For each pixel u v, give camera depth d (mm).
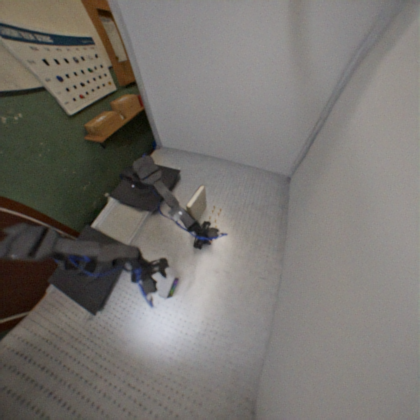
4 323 969
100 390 435
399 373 168
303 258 537
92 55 976
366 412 189
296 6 396
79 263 582
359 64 426
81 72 950
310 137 738
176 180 1018
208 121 907
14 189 825
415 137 219
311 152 748
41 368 462
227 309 611
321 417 235
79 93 990
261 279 683
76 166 1217
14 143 778
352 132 406
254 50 523
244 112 785
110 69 1175
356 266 277
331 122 569
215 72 650
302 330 369
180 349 525
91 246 381
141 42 601
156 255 738
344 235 352
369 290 226
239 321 584
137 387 437
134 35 583
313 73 517
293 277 562
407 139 230
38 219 990
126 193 907
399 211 215
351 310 246
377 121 306
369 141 324
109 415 407
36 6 766
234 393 434
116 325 549
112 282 624
